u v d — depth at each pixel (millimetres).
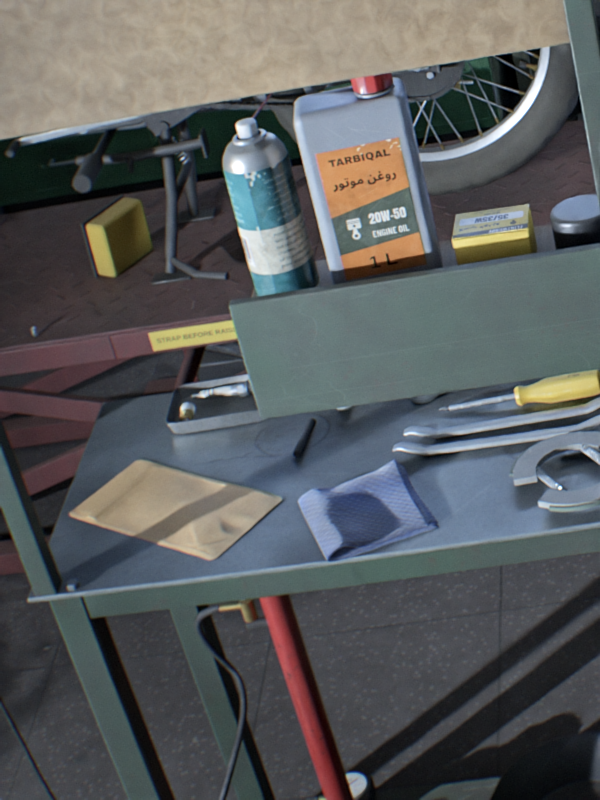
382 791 2619
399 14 1584
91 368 3627
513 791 2349
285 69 1603
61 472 3251
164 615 3105
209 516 1905
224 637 3023
